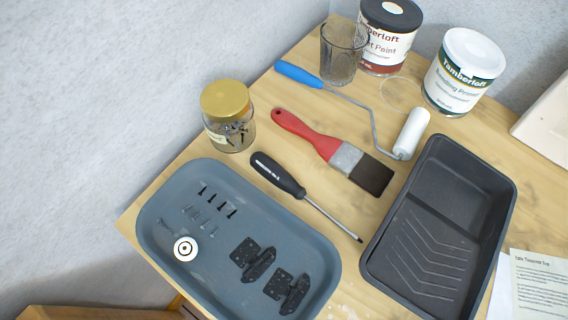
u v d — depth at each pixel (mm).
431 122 505
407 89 541
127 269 582
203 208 428
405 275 347
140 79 358
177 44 378
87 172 361
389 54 500
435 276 347
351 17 674
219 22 420
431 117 510
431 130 496
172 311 925
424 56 622
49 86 256
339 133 493
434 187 441
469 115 514
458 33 446
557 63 433
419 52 623
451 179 447
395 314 356
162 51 363
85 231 413
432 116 511
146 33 325
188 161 442
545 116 427
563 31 398
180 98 447
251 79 594
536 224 408
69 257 406
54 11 221
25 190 288
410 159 469
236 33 468
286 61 573
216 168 443
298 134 480
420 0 529
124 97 352
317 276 381
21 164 269
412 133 452
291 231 410
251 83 603
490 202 424
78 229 397
